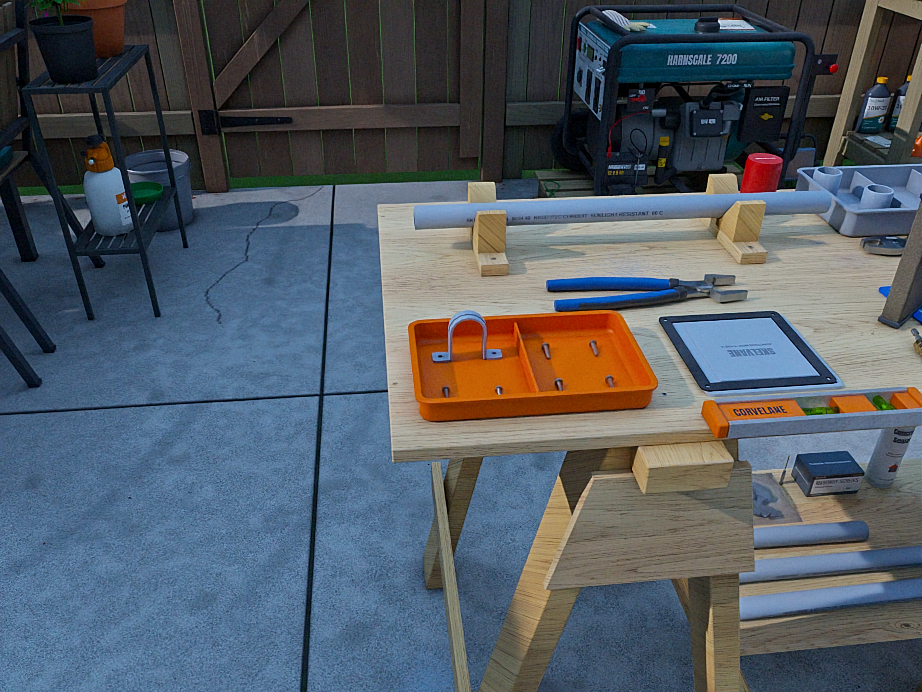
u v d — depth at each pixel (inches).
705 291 39.35
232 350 92.36
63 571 64.56
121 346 92.90
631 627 60.43
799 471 58.12
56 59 82.52
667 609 61.87
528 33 125.95
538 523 69.51
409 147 133.80
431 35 124.39
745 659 58.14
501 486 73.42
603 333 36.37
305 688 56.11
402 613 61.36
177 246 115.45
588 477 33.24
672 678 56.79
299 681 56.36
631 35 96.17
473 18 122.31
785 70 101.78
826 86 136.35
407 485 73.44
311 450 77.50
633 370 33.66
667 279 39.94
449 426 30.86
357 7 120.95
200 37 119.35
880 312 38.54
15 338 94.19
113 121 85.16
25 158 100.44
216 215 124.91
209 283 106.04
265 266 110.33
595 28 108.45
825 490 57.22
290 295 103.45
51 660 57.61
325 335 95.64
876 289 40.50
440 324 35.33
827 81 135.88
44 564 65.16
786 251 44.15
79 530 68.37
